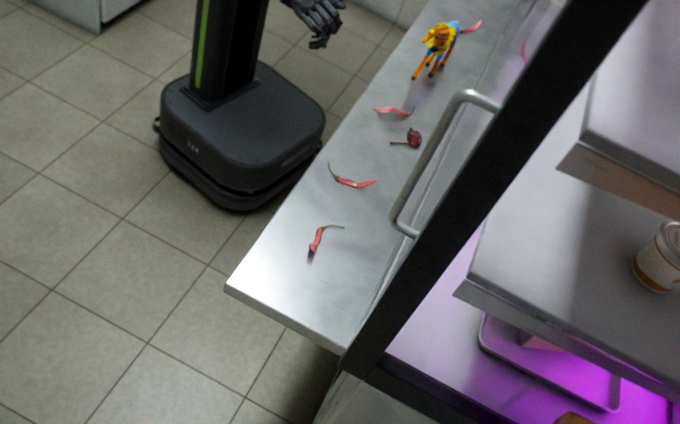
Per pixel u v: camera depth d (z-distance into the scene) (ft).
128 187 6.030
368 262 3.206
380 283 3.108
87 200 5.795
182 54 7.553
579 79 1.441
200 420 4.800
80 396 4.655
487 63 4.628
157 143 6.506
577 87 1.457
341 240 3.248
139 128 6.568
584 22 1.349
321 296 2.985
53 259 5.309
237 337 5.343
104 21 7.270
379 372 2.731
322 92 7.878
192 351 5.142
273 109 6.163
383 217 3.445
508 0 5.683
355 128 3.869
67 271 5.275
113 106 6.662
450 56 4.754
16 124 6.124
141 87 6.976
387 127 3.969
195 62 5.608
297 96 6.404
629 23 1.313
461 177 1.786
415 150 3.903
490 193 1.782
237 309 5.519
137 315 5.205
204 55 5.472
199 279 5.602
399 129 3.992
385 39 9.123
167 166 6.345
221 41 5.335
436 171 3.657
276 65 7.958
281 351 5.380
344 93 7.998
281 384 5.185
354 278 3.113
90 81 6.802
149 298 5.337
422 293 2.225
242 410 4.946
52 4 7.255
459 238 1.959
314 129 6.150
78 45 7.116
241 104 6.072
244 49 5.713
